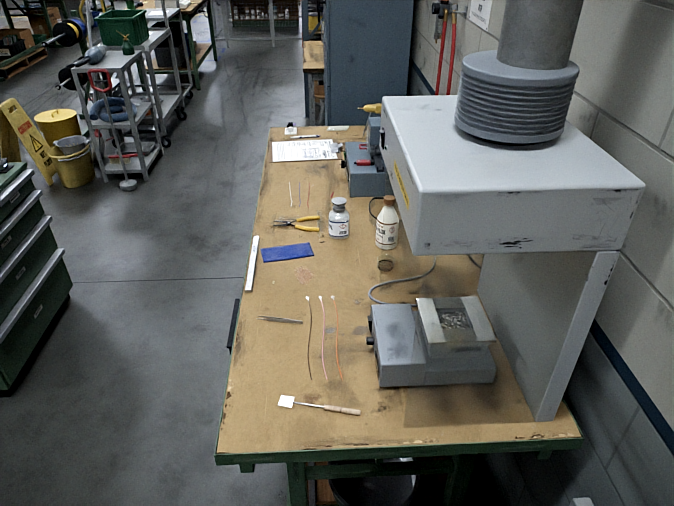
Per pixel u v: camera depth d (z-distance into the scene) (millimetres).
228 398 1099
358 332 1268
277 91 5778
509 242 774
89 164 3832
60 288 2539
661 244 825
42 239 2386
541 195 729
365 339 1248
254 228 1683
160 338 2457
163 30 4527
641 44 861
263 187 1929
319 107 5311
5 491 1813
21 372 2253
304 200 1844
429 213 737
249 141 4537
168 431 2020
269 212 1771
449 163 788
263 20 8884
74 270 2921
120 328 2517
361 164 1853
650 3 835
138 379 2244
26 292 2230
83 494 1803
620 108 925
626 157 911
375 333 1151
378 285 1419
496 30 1529
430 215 740
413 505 1546
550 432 1026
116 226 3325
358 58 2683
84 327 2523
